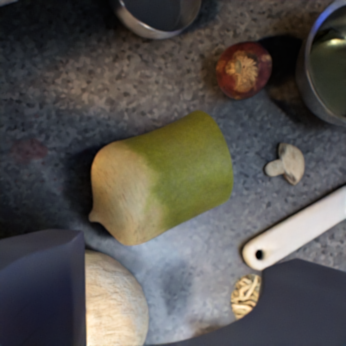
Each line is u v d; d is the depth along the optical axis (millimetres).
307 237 348
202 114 292
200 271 350
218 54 346
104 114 337
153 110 341
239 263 353
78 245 131
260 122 352
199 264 349
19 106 329
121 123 339
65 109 333
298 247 351
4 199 330
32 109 331
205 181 283
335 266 363
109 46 336
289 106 354
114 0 301
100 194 275
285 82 353
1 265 94
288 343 66
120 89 338
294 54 353
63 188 335
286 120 354
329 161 359
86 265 297
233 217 351
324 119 334
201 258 349
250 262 344
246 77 307
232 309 354
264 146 353
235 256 353
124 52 337
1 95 328
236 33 347
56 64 332
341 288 94
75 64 333
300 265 110
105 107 337
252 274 355
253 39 349
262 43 350
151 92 341
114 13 314
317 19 307
